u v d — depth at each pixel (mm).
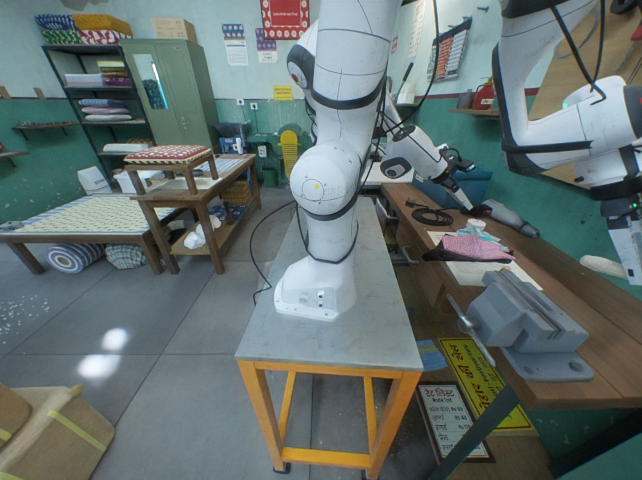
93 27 2813
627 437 554
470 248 719
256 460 943
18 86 2668
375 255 772
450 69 1339
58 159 3071
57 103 3060
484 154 1108
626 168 398
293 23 3126
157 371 1253
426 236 823
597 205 651
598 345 454
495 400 503
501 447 795
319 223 432
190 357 1322
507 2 306
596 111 353
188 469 919
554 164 417
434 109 1605
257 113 3706
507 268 503
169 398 1139
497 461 764
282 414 906
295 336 504
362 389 1176
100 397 1142
